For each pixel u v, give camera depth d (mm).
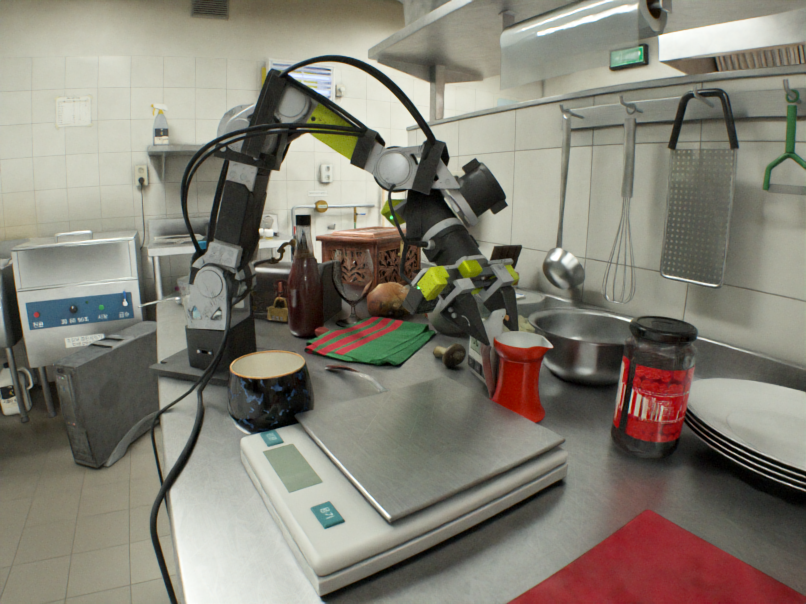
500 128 945
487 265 555
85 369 1624
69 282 1990
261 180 578
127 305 2150
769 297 521
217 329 591
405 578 280
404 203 567
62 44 2145
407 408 437
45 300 1943
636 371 402
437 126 1147
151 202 2627
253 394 415
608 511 341
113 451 1768
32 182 2241
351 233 1035
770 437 389
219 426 472
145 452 1857
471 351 631
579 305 794
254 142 528
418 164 523
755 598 220
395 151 522
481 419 416
